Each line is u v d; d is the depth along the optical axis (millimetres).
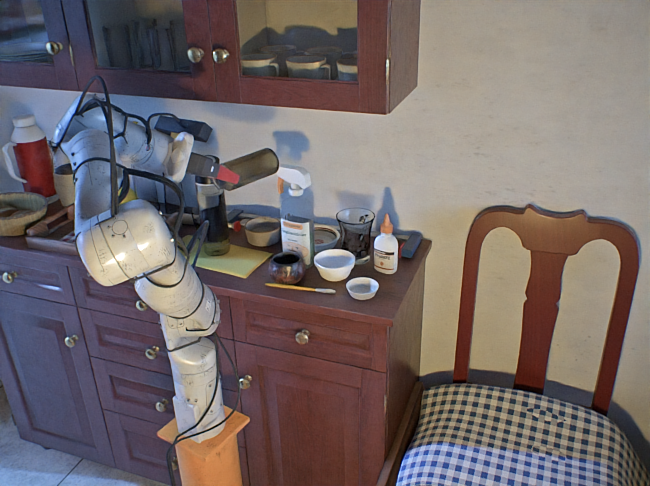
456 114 1541
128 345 1752
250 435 1729
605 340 1583
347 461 1641
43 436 2106
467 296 1655
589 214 1532
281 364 1569
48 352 1893
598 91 1405
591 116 1433
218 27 1367
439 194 1649
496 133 1526
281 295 1470
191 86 1456
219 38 1378
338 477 1678
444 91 1527
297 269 1480
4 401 2448
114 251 771
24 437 2152
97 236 770
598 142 1452
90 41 1504
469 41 1456
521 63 1437
